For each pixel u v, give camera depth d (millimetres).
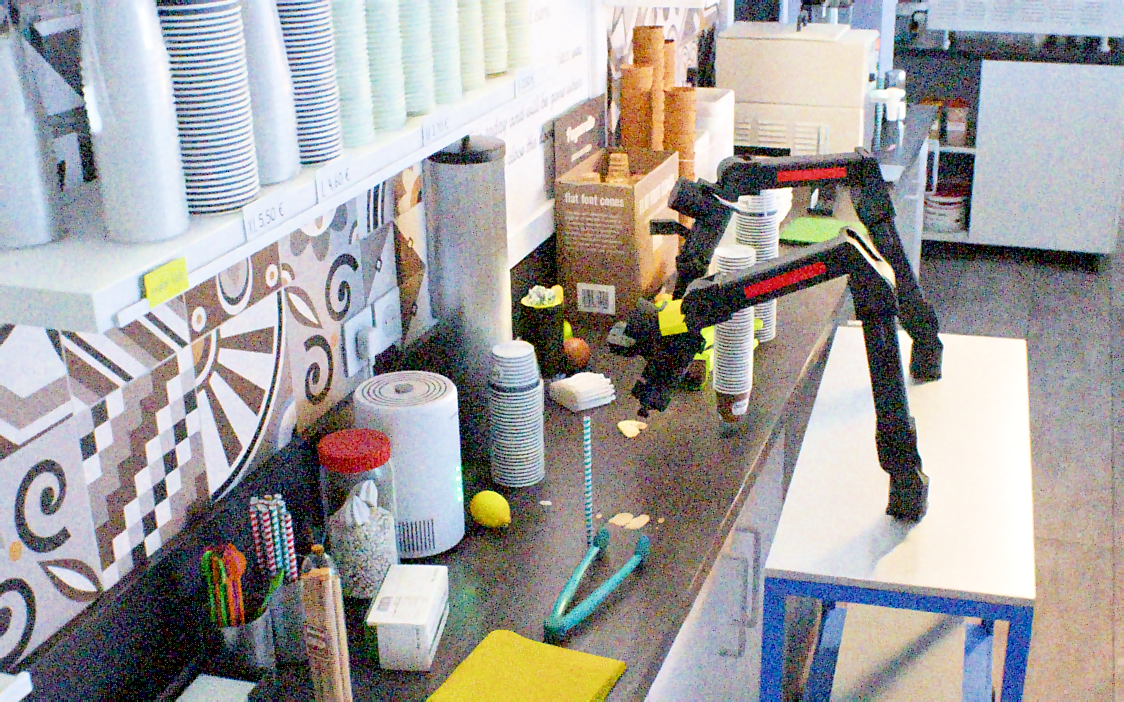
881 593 1983
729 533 2246
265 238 1367
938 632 2847
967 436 2402
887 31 4841
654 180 2809
